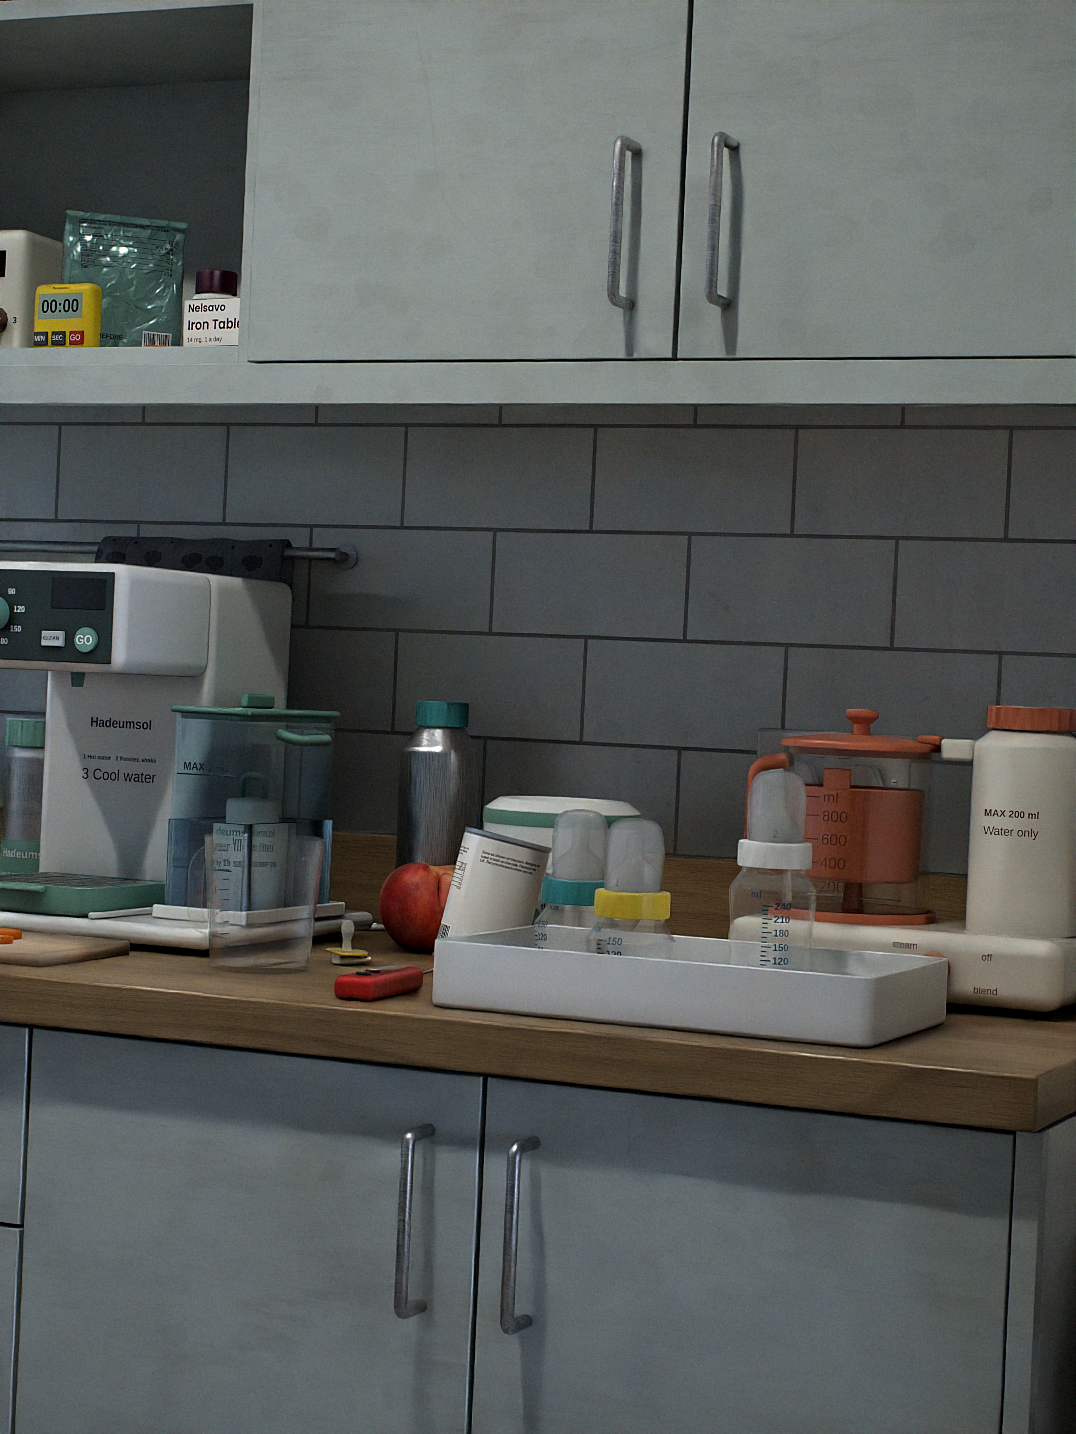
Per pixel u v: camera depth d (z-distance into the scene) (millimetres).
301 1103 2073
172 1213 2117
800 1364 1913
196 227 2799
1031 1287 1849
